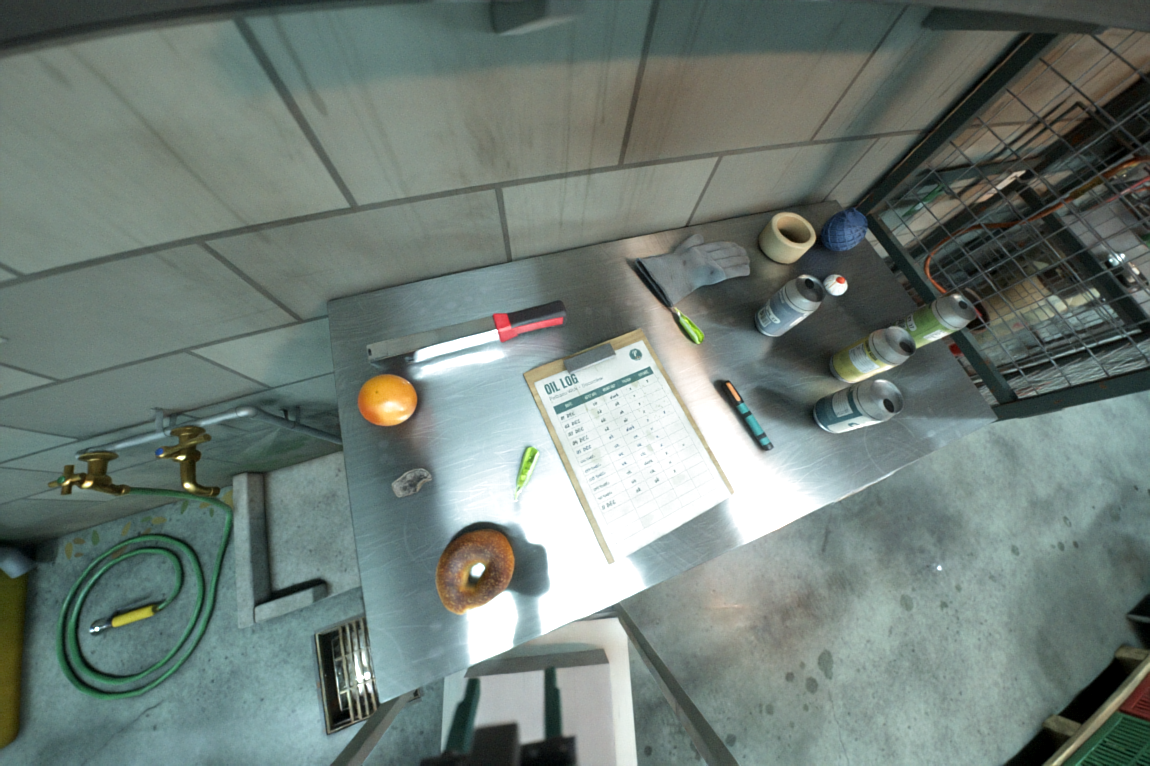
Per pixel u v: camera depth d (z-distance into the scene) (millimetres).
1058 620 1307
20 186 279
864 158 684
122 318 442
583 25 333
